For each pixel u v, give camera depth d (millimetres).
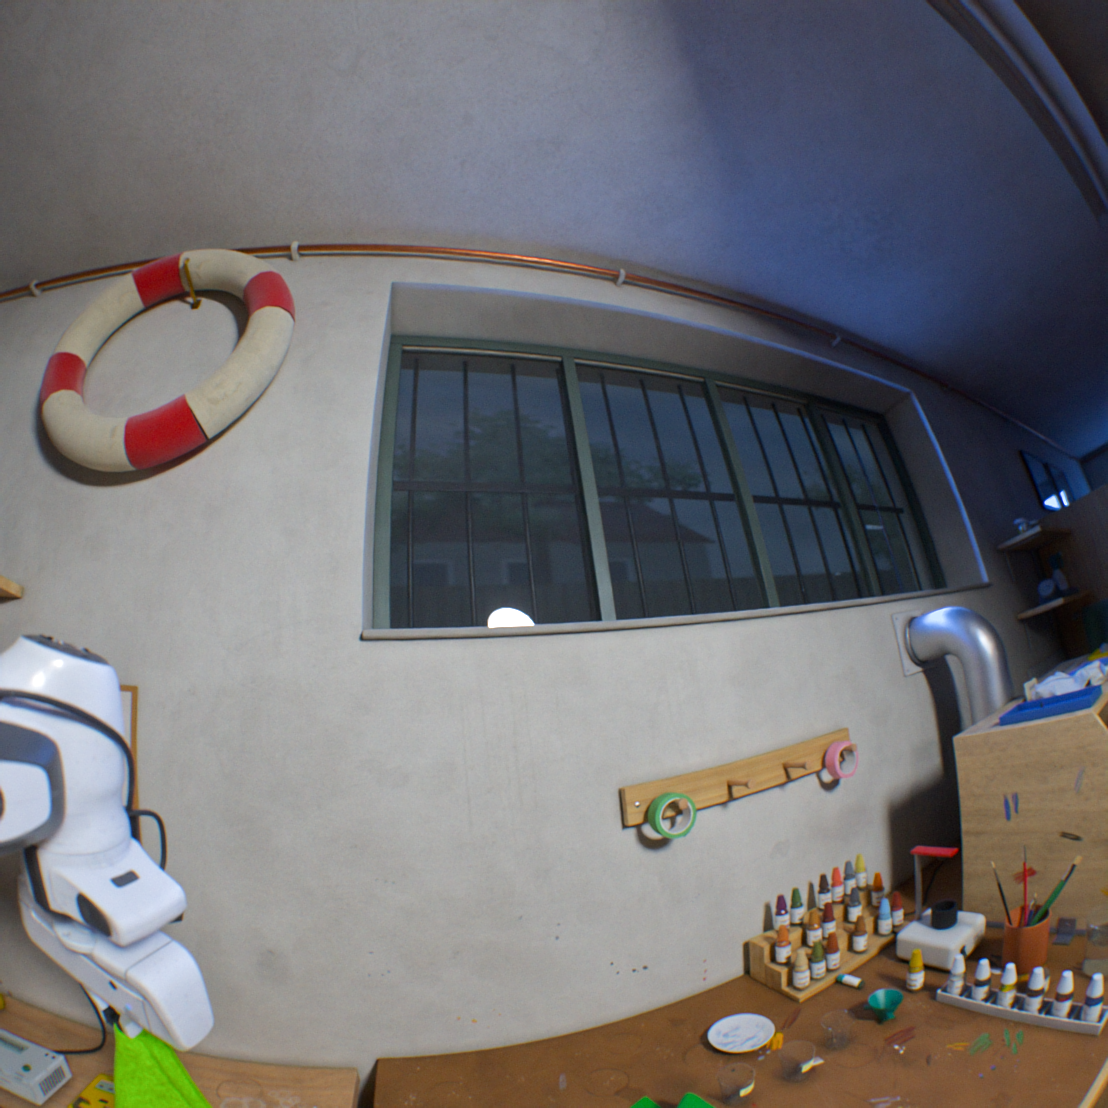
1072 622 1191
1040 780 409
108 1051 229
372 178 786
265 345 682
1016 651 1089
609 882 604
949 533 1310
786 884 657
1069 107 352
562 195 896
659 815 606
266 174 705
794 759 731
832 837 710
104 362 677
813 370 1333
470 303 1025
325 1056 385
